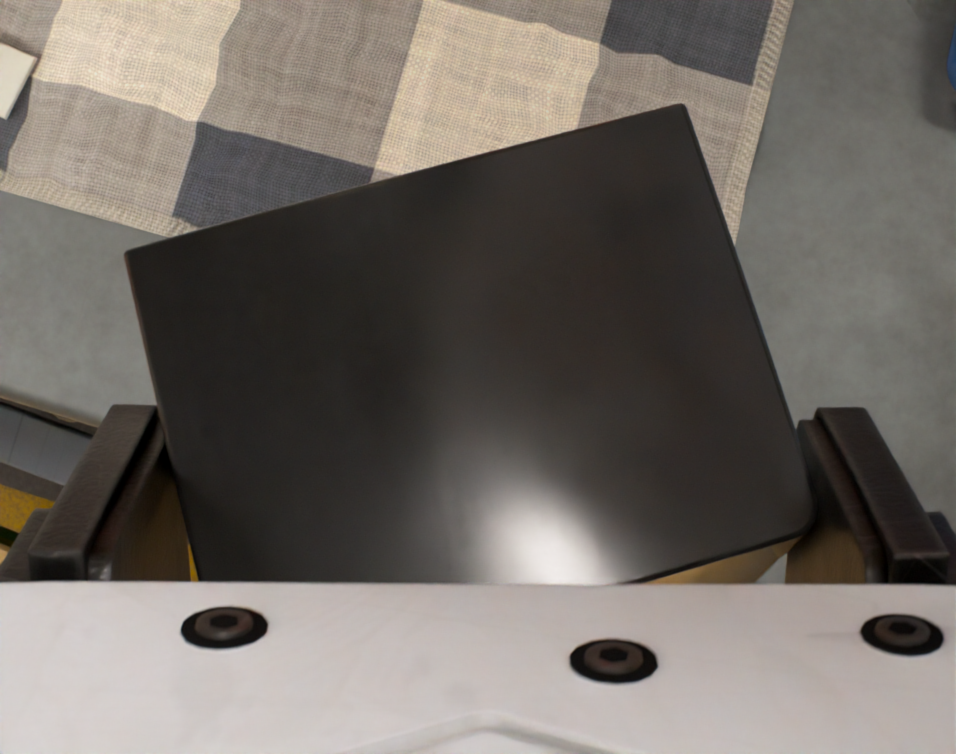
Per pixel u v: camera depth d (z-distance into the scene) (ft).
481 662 0.336
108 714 0.316
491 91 1.114
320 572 0.545
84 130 1.110
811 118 1.112
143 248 0.576
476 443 0.557
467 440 0.557
